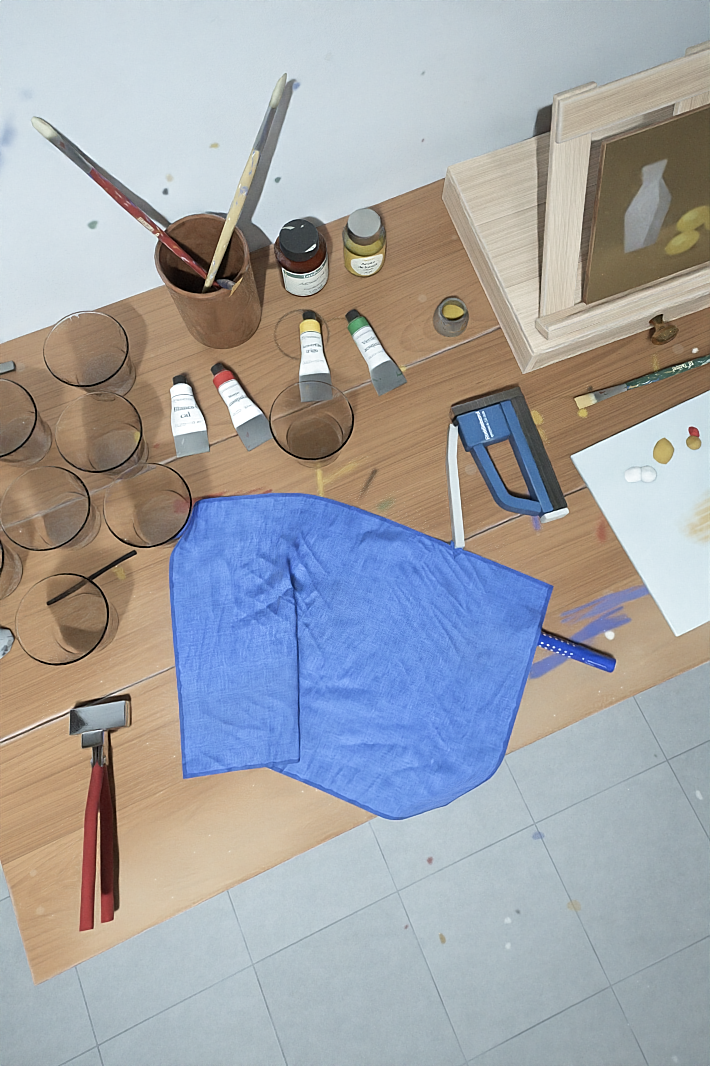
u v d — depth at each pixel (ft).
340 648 2.475
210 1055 4.477
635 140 2.129
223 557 2.549
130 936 2.265
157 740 2.403
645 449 2.646
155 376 2.720
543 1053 4.496
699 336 2.778
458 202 2.759
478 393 2.716
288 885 4.701
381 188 2.857
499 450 2.661
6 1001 4.541
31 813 2.347
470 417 2.615
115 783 2.370
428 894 4.696
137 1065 4.464
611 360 2.752
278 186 2.599
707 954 4.635
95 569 2.540
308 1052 4.484
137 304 2.792
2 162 2.057
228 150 2.350
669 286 2.501
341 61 2.219
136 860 2.315
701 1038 4.527
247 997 4.550
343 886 4.702
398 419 2.688
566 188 2.196
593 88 1.992
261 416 2.662
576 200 2.239
